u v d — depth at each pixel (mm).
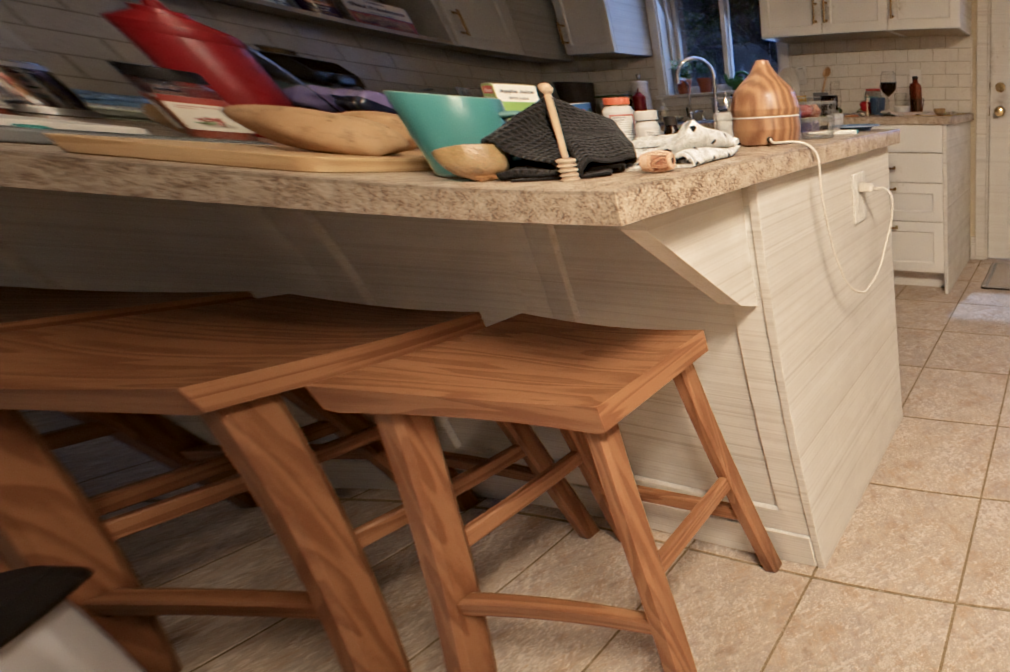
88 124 778
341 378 635
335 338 760
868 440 1320
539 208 478
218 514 1208
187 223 974
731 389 921
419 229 908
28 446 774
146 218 979
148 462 1396
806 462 966
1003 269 3035
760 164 712
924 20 2475
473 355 704
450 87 2761
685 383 793
